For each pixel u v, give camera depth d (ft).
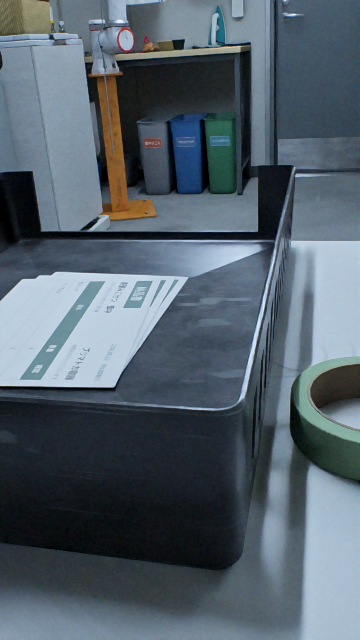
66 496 0.606
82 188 9.443
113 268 1.466
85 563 0.642
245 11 12.201
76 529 0.627
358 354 1.020
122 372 0.990
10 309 1.256
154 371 0.986
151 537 0.608
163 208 11.518
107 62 10.191
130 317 1.178
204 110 13.230
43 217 8.695
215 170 12.117
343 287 1.295
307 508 0.695
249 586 0.601
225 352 1.031
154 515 0.591
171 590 0.602
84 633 0.564
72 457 0.577
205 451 0.537
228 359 1.007
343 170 13.410
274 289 0.864
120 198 11.240
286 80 12.856
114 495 0.590
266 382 0.843
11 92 7.987
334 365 0.872
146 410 0.529
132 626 0.568
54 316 1.207
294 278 1.362
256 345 0.623
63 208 8.762
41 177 8.427
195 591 0.599
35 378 0.980
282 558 0.630
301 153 13.444
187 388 0.931
